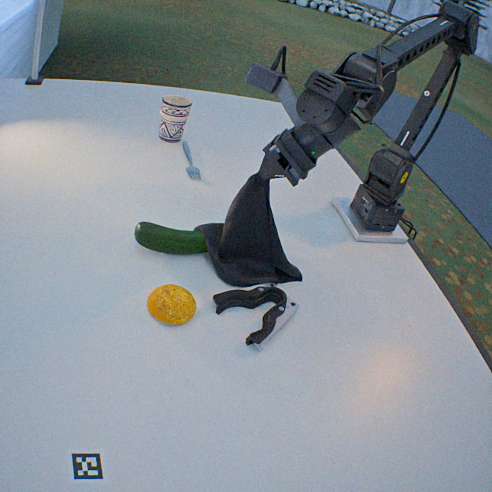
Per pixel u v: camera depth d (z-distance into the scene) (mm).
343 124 570
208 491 445
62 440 447
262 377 605
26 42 2769
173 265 747
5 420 439
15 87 1211
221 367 602
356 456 523
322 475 491
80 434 461
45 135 999
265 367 620
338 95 521
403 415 594
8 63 2384
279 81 602
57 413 474
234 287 741
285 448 517
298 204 1013
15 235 700
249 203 707
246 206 711
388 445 545
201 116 1297
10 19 2087
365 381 637
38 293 617
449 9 696
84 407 493
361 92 548
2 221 718
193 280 730
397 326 757
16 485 377
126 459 453
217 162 1080
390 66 564
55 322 585
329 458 514
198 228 779
